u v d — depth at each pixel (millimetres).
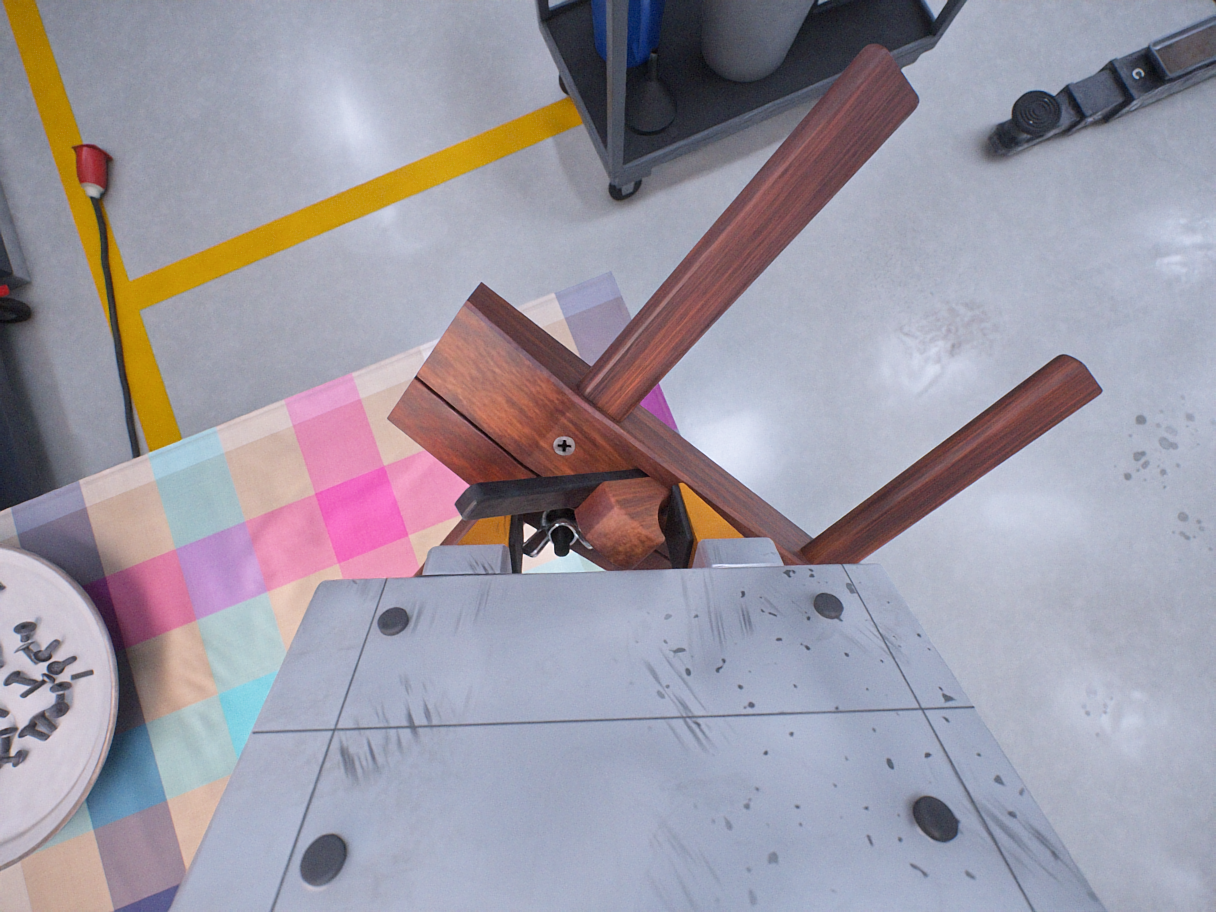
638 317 142
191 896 69
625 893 71
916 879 73
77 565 476
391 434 480
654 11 1150
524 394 149
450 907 69
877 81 112
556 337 485
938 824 77
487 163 1479
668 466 161
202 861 72
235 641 463
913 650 102
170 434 1421
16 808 431
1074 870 74
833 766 84
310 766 82
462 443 158
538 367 145
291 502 476
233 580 469
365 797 79
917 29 1266
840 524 187
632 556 136
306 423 483
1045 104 1305
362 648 98
